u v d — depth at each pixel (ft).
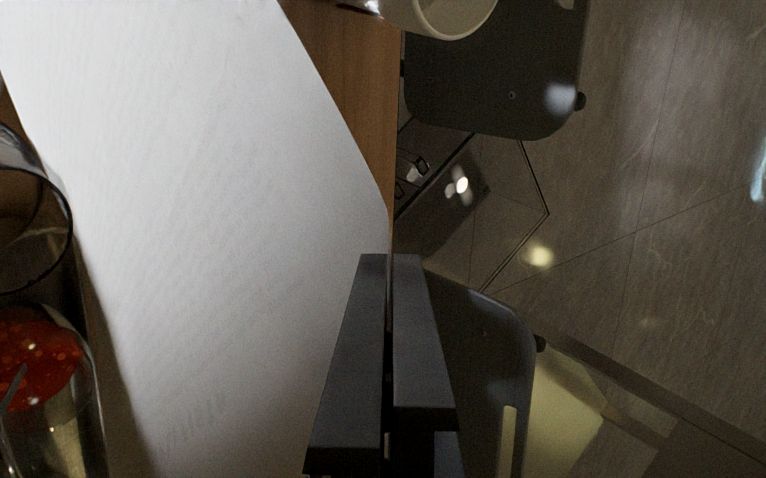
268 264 0.550
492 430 2.815
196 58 0.569
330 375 0.203
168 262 0.704
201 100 0.582
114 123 0.739
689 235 9.258
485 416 2.812
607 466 10.107
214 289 0.626
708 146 8.735
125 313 0.842
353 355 0.221
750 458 5.747
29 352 1.495
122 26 0.654
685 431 6.041
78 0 0.710
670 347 10.076
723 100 8.556
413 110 2.563
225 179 0.582
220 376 0.626
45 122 0.947
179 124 0.624
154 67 0.630
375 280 0.337
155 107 0.652
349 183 0.455
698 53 7.855
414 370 0.208
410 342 0.236
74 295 1.567
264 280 0.556
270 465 0.550
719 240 9.847
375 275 0.350
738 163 9.377
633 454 10.521
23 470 1.710
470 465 2.954
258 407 0.570
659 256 8.962
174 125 0.632
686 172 8.633
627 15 6.846
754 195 10.011
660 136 7.986
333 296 0.487
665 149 8.150
